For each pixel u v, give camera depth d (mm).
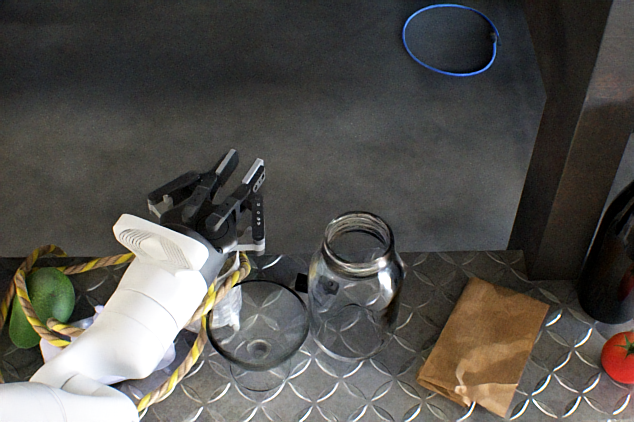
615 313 1066
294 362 1060
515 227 1193
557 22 1003
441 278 1130
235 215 982
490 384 1031
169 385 1027
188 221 957
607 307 1062
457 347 1053
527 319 1067
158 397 1024
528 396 1033
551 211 1028
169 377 1031
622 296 1040
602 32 834
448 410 1023
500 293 1094
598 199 1014
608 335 1081
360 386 1042
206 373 1050
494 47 2229
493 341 1060
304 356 1065
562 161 977
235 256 1056
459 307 1090
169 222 959
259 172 1006
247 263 1055
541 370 1053
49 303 1022
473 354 1049
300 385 1042
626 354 1011
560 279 1128
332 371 1053
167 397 1031
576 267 1110
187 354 1065
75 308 1101
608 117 916
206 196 980
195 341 1025
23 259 1143
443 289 1121
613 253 1001
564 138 968
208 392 1036
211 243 944
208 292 995
